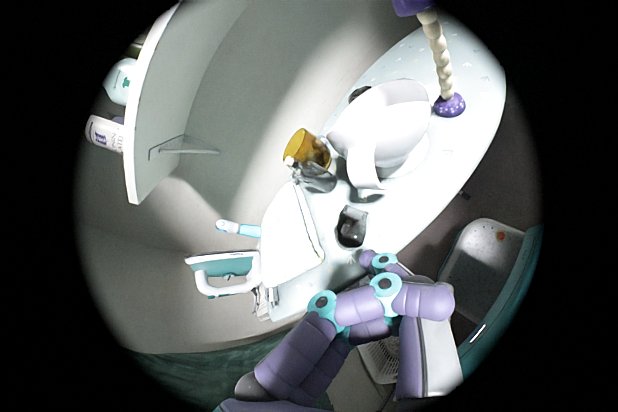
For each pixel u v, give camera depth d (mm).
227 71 194
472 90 67
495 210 340
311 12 145
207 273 324
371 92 133
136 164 111
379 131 82
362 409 202
